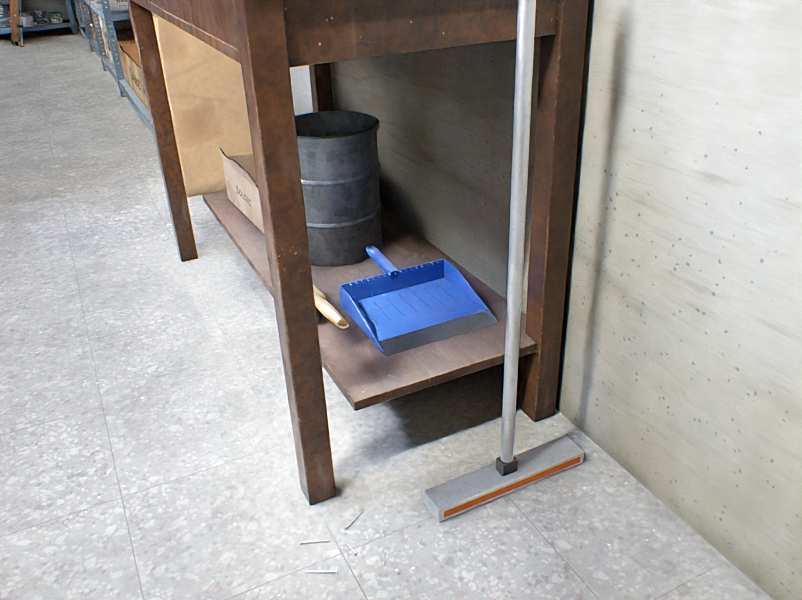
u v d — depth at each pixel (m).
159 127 1.907
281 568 1.107
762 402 0.953
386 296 1.487
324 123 1.681
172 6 1.270
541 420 1.401
